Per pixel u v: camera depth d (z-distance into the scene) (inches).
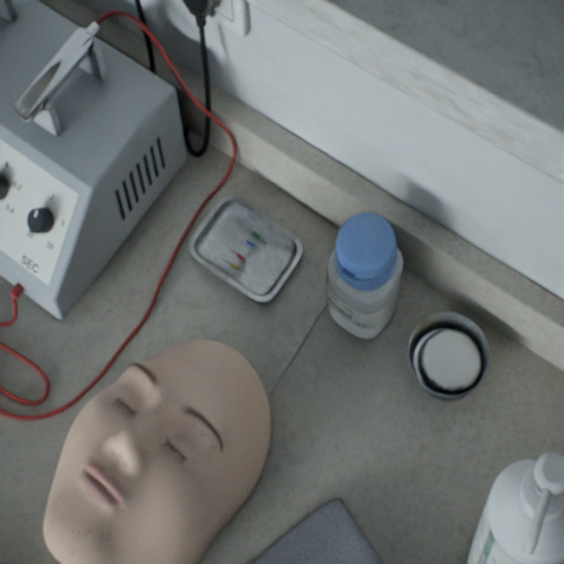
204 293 38.85
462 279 36.87
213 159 41.85
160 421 31.34
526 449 35.43
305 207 40.56
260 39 36.56
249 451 33.38
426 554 33.81
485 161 33.11
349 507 34.66
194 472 31.16
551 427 35.78
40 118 36.69
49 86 35.71
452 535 34.08
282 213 40.47
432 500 34.68
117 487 30.36
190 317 38.38
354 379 36.92
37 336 38.23
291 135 39.30
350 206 38.40
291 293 38.71
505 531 28.23
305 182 39.33
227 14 36.19
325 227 40.08
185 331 38.10
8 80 38.24
